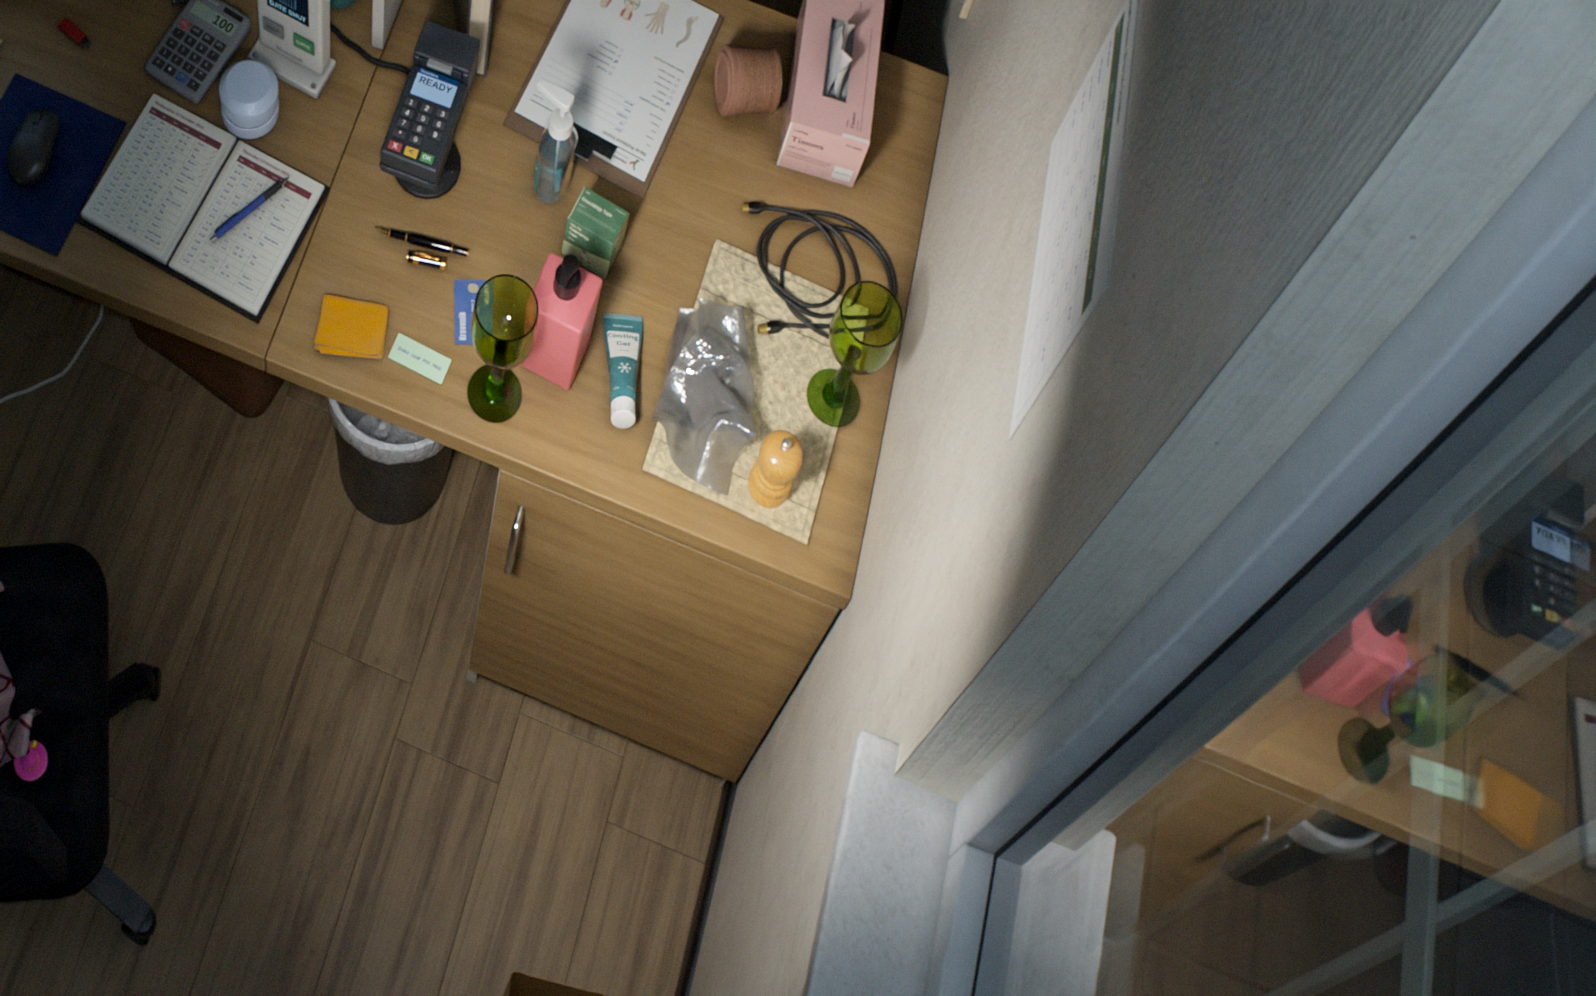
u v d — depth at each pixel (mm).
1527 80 671
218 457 2864
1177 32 1163
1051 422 1252
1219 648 1015
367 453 2581
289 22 2205
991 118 1871
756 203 2188
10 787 2144
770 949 1857
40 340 2954
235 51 2285
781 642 2126
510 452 2042
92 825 2133
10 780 2148
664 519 2008
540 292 1986
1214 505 992
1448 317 755
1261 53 960
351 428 2559
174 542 2797
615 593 2207
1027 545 1227
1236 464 954
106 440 2874
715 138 2245
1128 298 1125
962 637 1357
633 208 2194
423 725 2673
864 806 1461
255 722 2670
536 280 2145
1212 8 1087
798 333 2115
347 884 2564
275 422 2894
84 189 2188
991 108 1888
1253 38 982
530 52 2299
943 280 1919
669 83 2277
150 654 2714
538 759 2652
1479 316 724
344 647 2725
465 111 2254
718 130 2250
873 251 2174
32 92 2253
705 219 2189
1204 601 993
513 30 2315
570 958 2522
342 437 2619
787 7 3304
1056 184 1437
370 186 2201
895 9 3221
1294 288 828
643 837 2603
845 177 2205
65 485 2837
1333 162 803
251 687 2694
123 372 2930
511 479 2079
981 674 1270
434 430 2059
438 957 2520
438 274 2146
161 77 2255
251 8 2323
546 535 2158
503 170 2215
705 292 2138
